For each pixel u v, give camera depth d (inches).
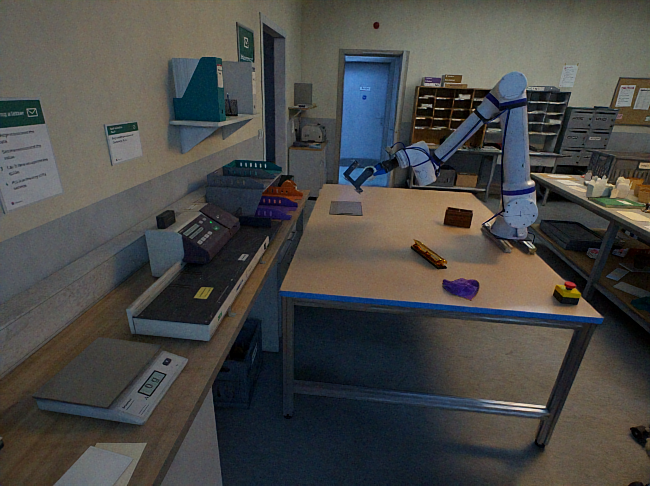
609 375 86.41
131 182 63.98
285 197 95.45
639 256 123.17
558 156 206.66
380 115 290.16
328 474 61.63
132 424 33.28
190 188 86.94
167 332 43.95
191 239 55.33
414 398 66.48
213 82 72.97
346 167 307.05
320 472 61.89
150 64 66.99
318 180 207.40
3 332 37.48
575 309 57.73
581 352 58.97
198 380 38.52
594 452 67.37
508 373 85.75
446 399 67.02
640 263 120.63
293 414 72.68
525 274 68.48
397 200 112.02
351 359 88.18
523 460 65.35
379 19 210.94
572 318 56.31
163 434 32.45
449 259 73.42
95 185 55.21
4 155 40.38
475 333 99.68
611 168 137.39
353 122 294.38
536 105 219.00
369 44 216.44
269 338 88.10
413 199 113.75
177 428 33.07
